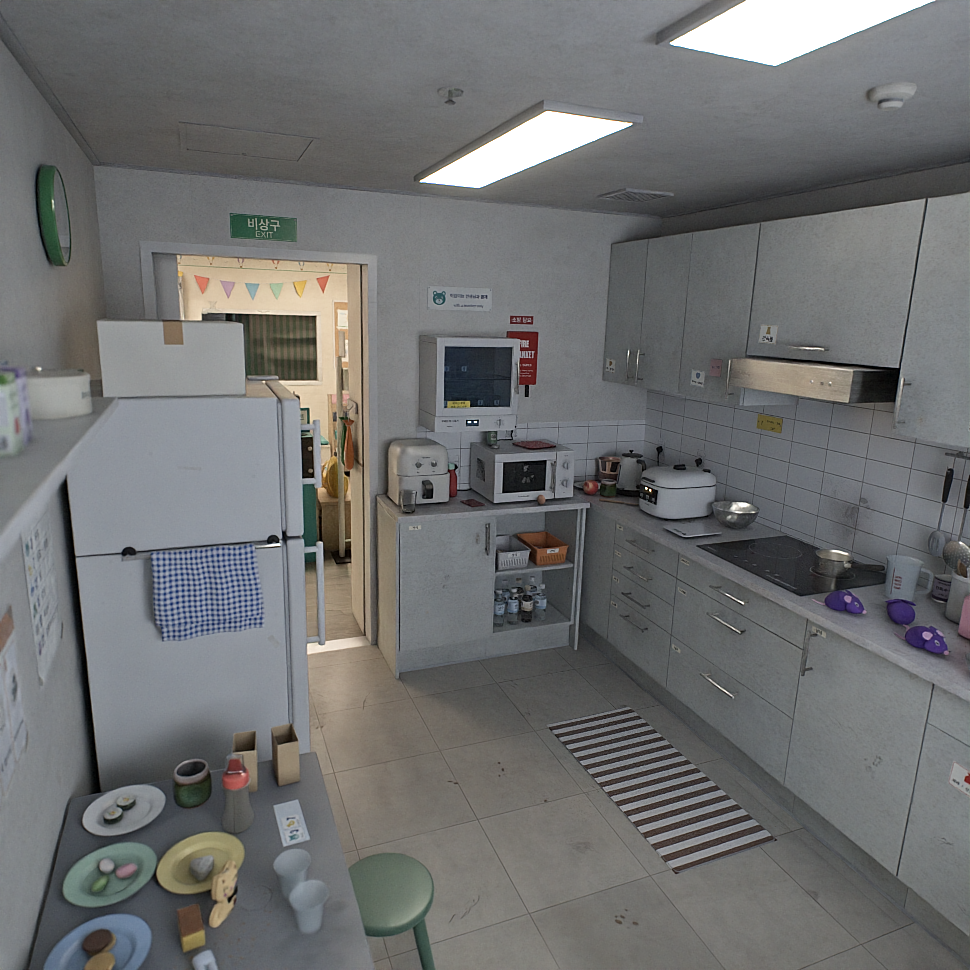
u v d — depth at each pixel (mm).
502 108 2026
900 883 2275
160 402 1886
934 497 2630
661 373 3603
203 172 3129
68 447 974
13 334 1528
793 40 1416
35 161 1858
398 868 1918
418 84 1836
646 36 1478
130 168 3041
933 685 2067
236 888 1446
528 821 2626
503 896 2284
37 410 1183
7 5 1422
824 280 2639
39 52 1686
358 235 3461
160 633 2020
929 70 1622
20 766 1379
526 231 3775
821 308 2659
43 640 1616
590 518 3858
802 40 1415
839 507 3029
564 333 3991
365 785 2796
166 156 2829
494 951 2086
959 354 2186
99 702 2000
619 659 3786
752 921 2218
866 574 2782
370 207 3452
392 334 3631
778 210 3256
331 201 3380
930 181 2581
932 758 2078
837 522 3043
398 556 3462
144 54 1678
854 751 2333
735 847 2518
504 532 4111
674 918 2220
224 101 2043
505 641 3880
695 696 3096
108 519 1903
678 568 3156
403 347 3667
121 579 1949
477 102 1976
